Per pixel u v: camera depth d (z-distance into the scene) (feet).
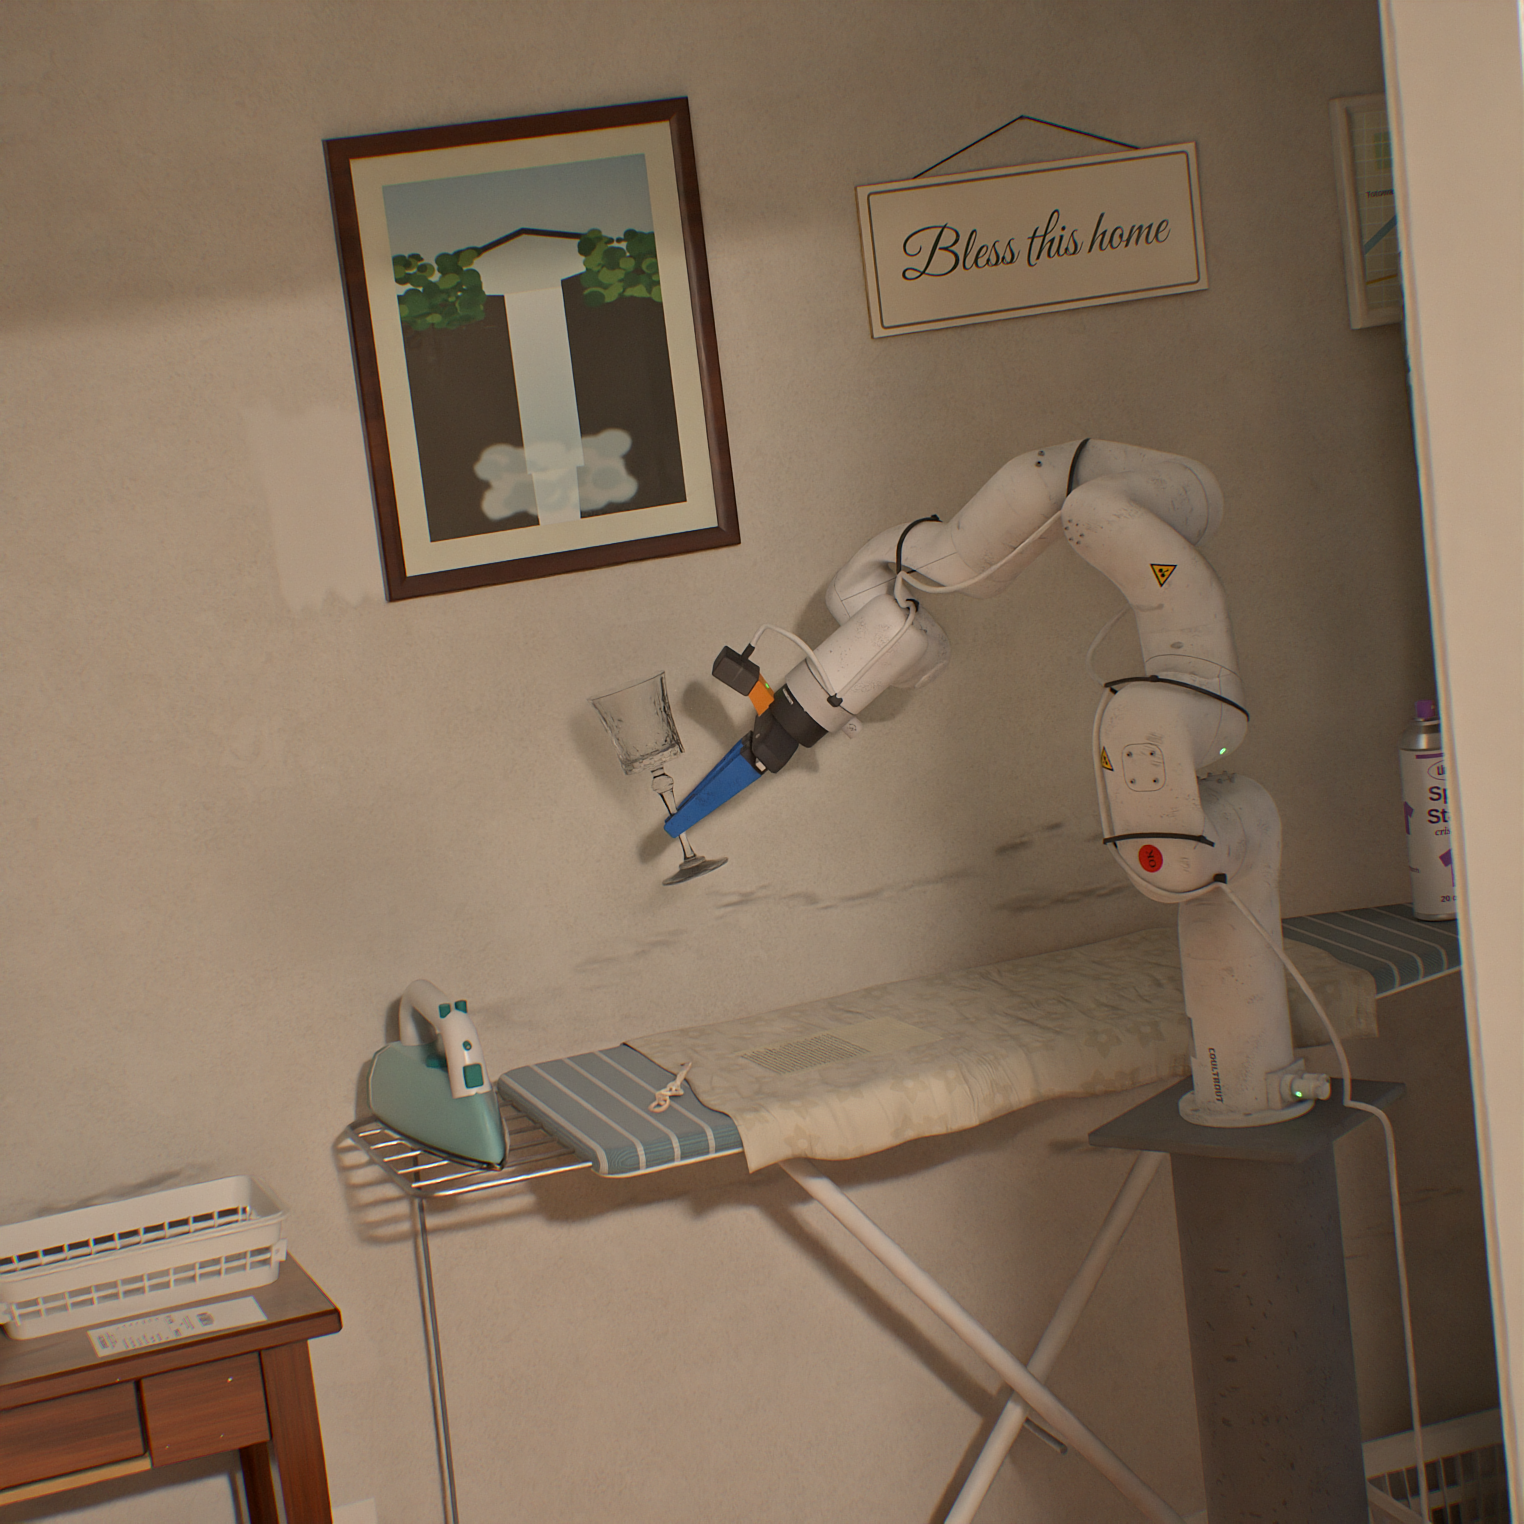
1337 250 13.121
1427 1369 13.829
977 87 12.557
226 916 11.978
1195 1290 11.009
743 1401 12.845
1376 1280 13.702
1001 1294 13.153
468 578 12.064
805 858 12.678
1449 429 6.151
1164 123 12.821
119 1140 11.943
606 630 12.321
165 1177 12.012
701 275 12.221
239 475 11.817
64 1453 10.970
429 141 11.842
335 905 12.103
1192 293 12.939
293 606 11.929
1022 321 12.722
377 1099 11.765
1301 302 13.096
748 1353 12.829
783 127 12.327
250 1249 11.349
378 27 11.801
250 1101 12.082
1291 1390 10.917
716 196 12.273
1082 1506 13.375
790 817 12.640
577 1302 12.578
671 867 12.507
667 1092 11.498
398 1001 12.220
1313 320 13.121
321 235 11.817
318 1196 12.204
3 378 11.516
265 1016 12.065
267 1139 12.118
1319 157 13.051
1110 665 13.003
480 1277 12.442
